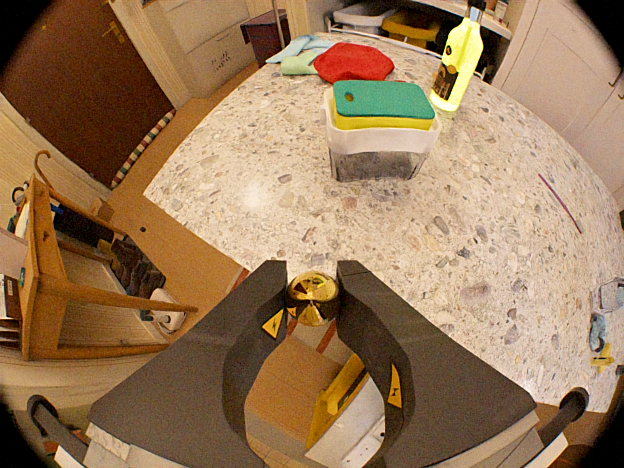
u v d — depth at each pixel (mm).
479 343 213
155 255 1090
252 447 709
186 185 337
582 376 128
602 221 219
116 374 452
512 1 207
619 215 203
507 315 217
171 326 876
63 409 347
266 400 799
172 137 1430
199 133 381
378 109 196
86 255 891
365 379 429
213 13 991
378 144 226
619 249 178
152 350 720
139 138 1381
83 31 380
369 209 289
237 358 51
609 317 142
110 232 1149
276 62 441
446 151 312
